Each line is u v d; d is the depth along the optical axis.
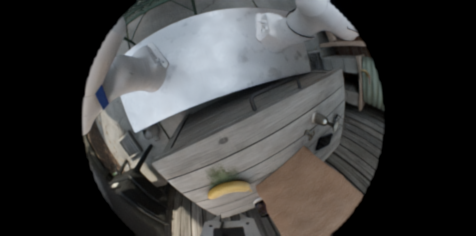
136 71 0.184
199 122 0.495
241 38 0.377
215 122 0.410
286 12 0.349
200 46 0.357
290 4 0.597
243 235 0.096
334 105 0.365
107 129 0.606
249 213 0.515
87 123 0.060
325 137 0.398
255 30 0.372
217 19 0.326
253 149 0.323
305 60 0.463
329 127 0.400
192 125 0.500
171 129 0.797
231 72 0.418
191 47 0.350
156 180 0.920
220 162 0.313
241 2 0.559
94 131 0.527
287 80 0.293
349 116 0.713
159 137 0.792
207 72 0.398
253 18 0.349
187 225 0.500
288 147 0.358
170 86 0.381
